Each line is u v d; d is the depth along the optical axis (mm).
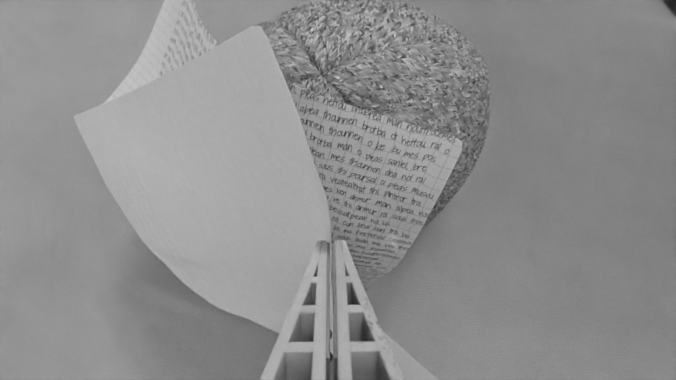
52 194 367
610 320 335
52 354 344
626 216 348
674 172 353
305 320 117
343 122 143
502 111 367
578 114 364
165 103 169
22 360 344
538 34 378
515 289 341
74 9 397
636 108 363
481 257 346
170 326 345
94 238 359
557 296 339
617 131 360
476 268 345
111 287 352
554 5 382
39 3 399
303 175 144
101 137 205
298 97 143
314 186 142
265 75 129
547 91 369
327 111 142
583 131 361
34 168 372
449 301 341
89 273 355
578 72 371
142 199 207
